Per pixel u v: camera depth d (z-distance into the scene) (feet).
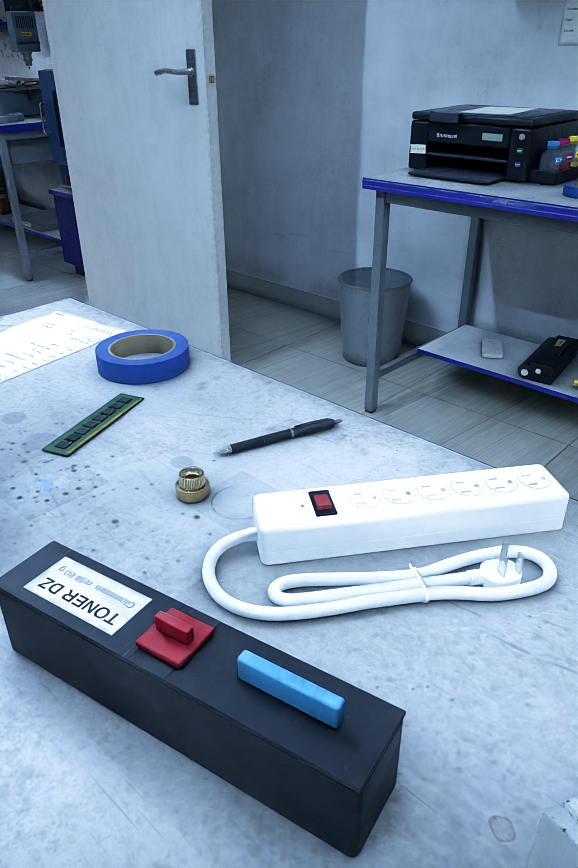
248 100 9.828
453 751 1.275
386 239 6.762
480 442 7.117
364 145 8.781
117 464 2.150
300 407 2.464
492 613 1.577
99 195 8.959
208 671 1.203
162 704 1.229
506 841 1.131
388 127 8.451
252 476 2.081
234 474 2.092
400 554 1.760
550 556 1.745
